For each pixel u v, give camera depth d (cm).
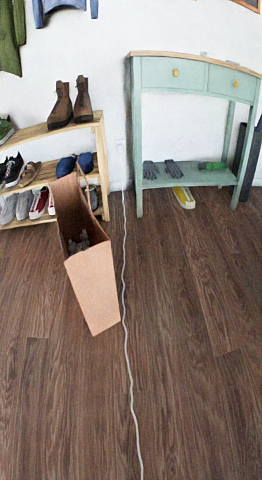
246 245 101.0
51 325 76.3
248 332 68.3
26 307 81.6
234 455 39.0
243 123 111.7
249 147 95.6
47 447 44.2
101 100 104.4
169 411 53.7
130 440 48.1
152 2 70.5
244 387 54.1
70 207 87.9
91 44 83.5
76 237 98.9
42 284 90.6
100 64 91.3
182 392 57.6
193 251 100.7
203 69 71.8
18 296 85.5
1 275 94.2
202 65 70.6
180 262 96.5
